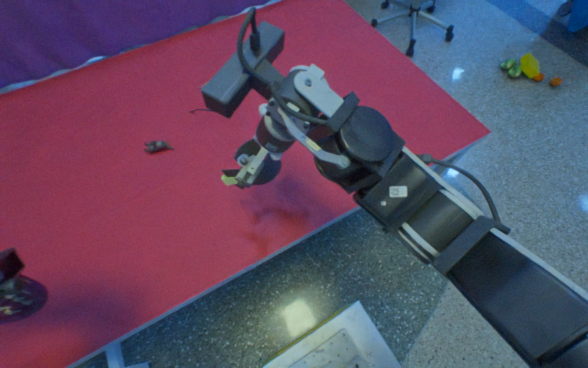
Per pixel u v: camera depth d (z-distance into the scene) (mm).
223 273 581
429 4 2152
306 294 1277
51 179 696
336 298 1267
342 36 942
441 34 2144
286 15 1004
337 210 643
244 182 370
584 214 1435
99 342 525
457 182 1536
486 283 229
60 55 846
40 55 830
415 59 2015
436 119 765
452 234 291
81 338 529
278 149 368
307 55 900
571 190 1501
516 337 198
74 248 612
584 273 1299
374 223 1433
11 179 699
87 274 585
